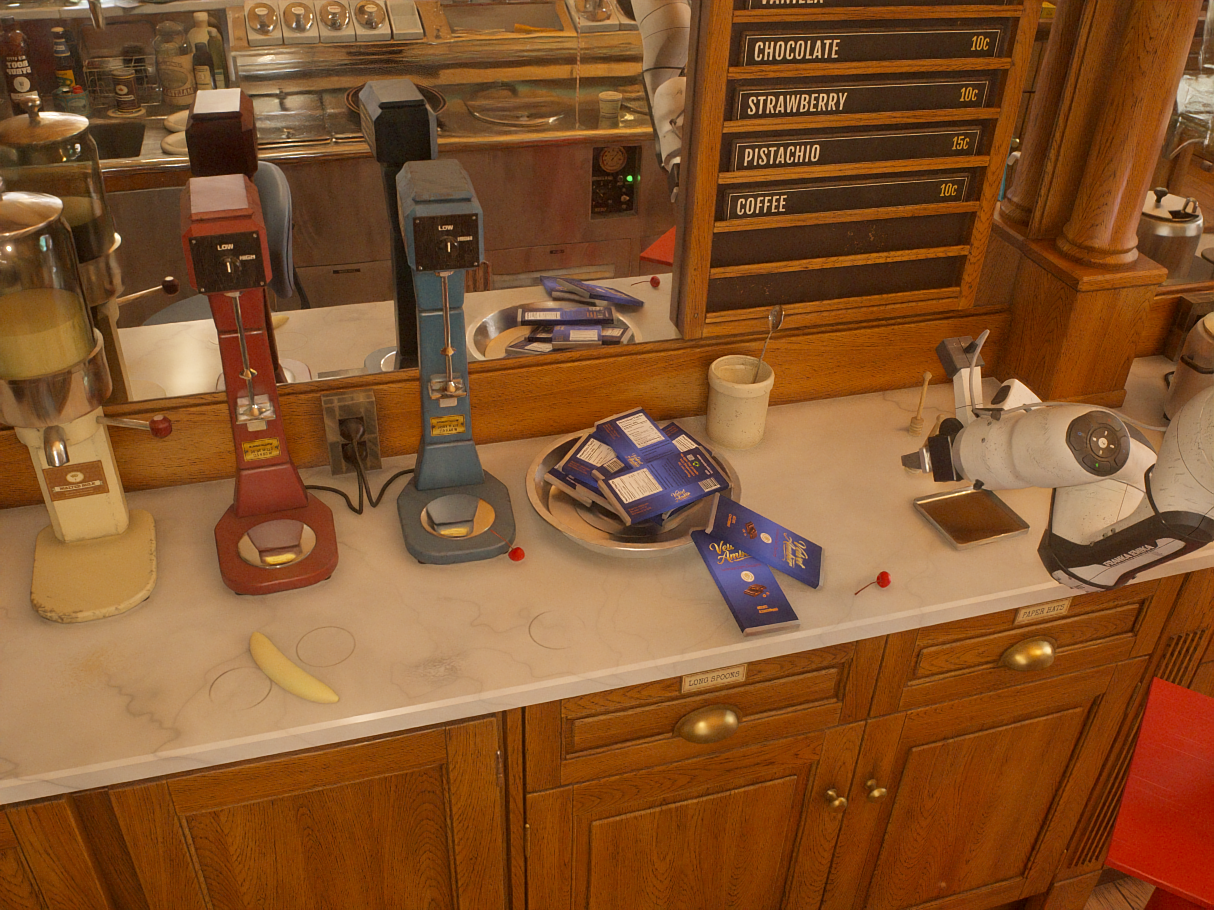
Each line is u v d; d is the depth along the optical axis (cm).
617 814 148.9
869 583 143.5
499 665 128.9
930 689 152.7
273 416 135.3
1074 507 117.7
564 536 149.6
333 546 142.0
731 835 158.6
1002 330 184.9
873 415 178.6
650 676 131.3
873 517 155.5
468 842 140.8
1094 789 182.8
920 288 174.7
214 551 144.3
